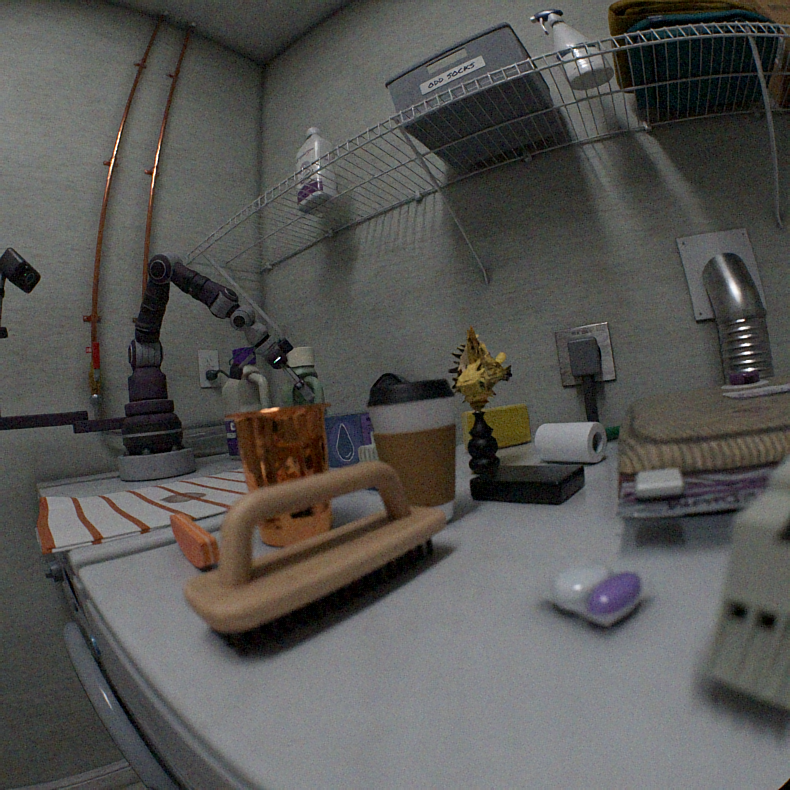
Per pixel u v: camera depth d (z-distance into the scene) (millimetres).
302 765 66
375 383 939
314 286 1147
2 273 447
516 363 808
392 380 915
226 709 88
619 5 342
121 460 619
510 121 616
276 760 67
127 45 774
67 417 567
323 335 1131
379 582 185
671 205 580
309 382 798
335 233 1092
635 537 178
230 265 1192
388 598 170
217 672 109
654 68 424
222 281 1162
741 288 447
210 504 396
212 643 130
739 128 441
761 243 470
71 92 654
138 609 153
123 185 864
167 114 931
